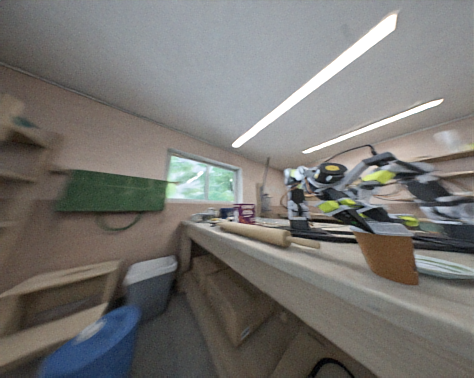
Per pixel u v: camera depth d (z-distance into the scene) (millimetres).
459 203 337
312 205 2345
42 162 754
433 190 364
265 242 395
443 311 127
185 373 509
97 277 799
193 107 1138
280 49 727
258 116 1252
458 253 291
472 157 1200
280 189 2727
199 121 1319
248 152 2045
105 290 701
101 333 448
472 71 849
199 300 721
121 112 1143
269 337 511
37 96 846
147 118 1262
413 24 631
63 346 421
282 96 1031
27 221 709
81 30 647
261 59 776
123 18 607
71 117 926
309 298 245
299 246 351
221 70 836
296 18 609
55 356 388
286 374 360
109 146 1026
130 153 1108
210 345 510
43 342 483
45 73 849
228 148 1907
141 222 1037
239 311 514
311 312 239
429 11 590
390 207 1567
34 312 641
